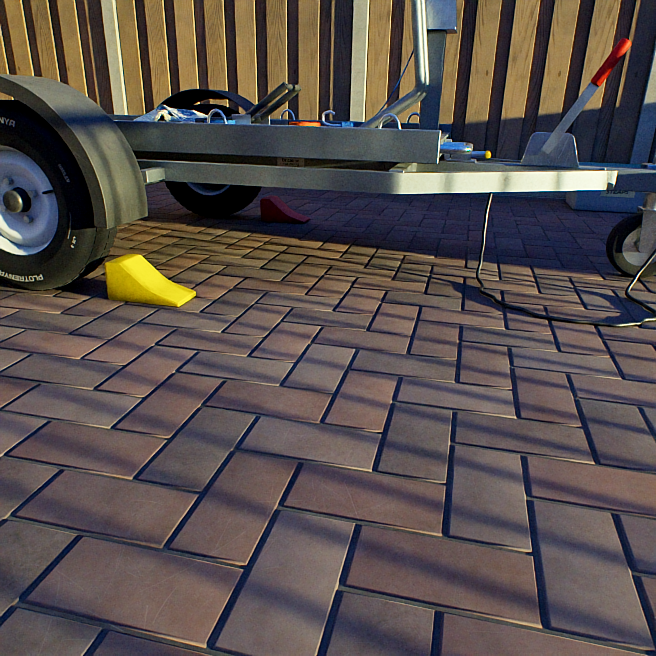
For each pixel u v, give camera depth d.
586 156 3.194
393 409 0.954
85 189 1.333
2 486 0.739
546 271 1.788
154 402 0.954
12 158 1.372
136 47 3.577
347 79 3.347
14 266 1.451
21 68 3.815
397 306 1.442
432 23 1.710
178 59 3.542
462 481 0.771
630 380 1.078
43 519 0.683
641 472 0.803
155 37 3.526
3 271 1.465
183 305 1.415
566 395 1.010
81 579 0.598
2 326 1.264
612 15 2.926
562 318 1.359
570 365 1.131
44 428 0.871
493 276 1.721
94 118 1.345
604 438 0.879
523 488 0.760
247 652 0.523
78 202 1.338
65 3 3.582
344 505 0.719
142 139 1.559
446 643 0.536
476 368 1.107
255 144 1.489
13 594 0.579
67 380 1.022
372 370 1.089
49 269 1.428
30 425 0.879
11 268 1.454
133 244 2.003
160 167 1.517
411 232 2.304
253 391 0.999
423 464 0.805
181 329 1.265
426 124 1.839
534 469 0.800
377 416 0.927
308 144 1.456
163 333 1.240
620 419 0.935
